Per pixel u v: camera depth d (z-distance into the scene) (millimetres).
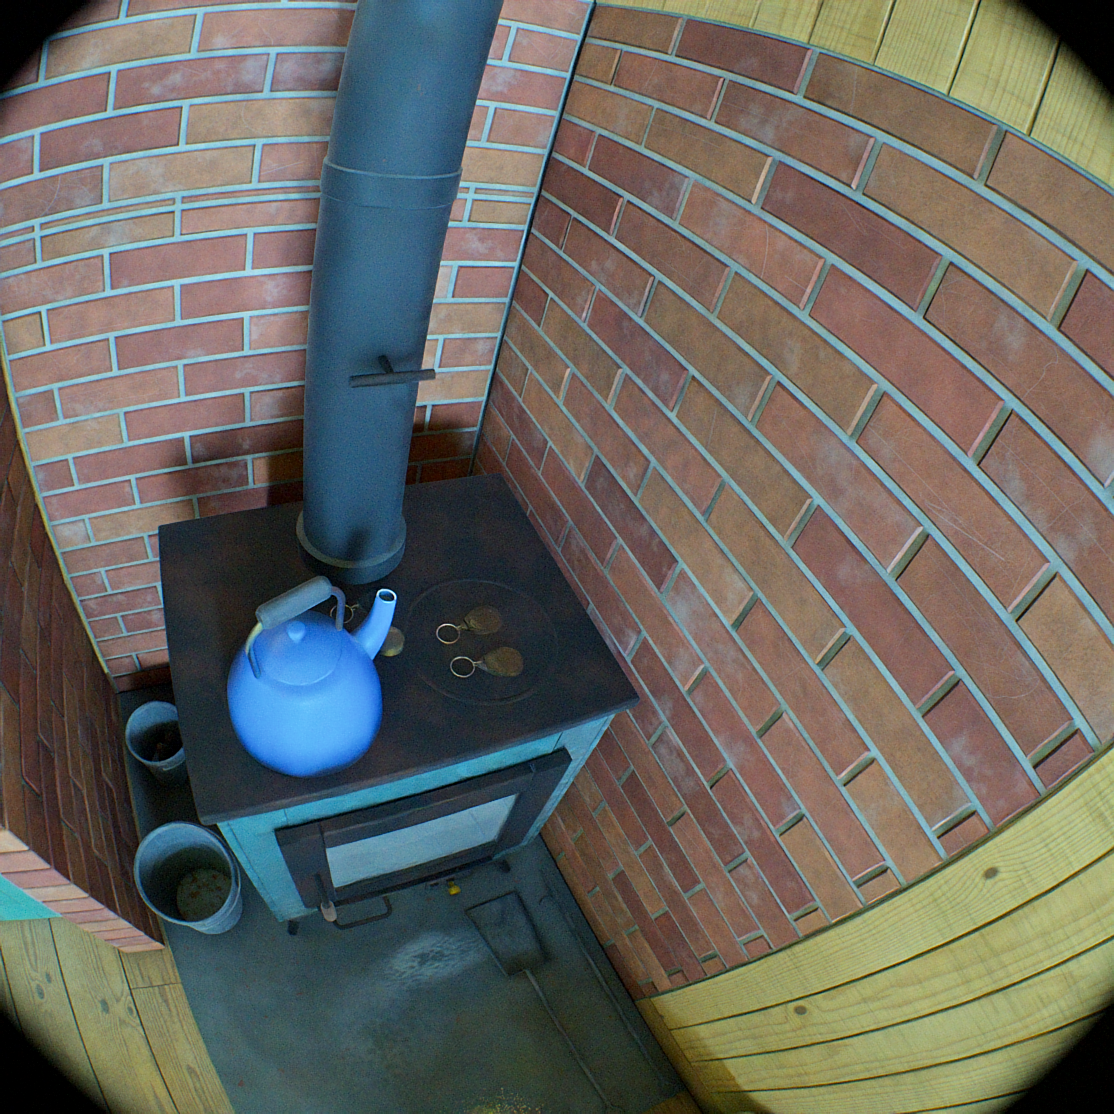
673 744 888
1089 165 276
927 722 522
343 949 1063
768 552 682
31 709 663
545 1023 1047
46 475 847
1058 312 352
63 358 739
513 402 1137
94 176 581
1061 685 397
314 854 681
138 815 1107
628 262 794
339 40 620
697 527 778
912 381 490
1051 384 371
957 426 459
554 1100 919
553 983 1116
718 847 825
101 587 1068
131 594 1123
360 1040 930
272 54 594
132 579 1101
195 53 535
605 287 850
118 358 798
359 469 679
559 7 699
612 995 1110
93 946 860
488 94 779
